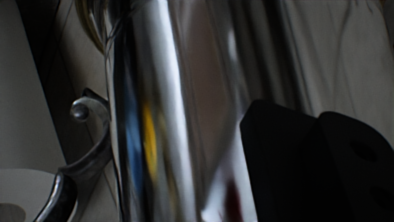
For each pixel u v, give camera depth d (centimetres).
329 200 9.8
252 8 15.2
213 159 13.3
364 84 14.6
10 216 47.3
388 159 10.9
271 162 10.6
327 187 10.0
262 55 14.4
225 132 13.6
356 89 14.4
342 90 14.2
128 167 15.2
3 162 41.0
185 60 15.0
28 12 58.7
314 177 10.5
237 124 13.6
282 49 14.5
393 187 10.2
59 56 60.4
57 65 60.9
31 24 60.0
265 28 14.8
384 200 10.0
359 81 14.6
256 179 10.6
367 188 9.9
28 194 43.9
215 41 14.9
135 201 14.5
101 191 52.8
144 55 16.0
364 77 14.8
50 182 43.8
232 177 13.0
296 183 10.4
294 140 11.5
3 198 43.1
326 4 15.7
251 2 15.3
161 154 14.2
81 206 56.8
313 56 14.5
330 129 10.9
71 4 57.5
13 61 48.6
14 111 44.6
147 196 14.1
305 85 14.0
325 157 10.3
